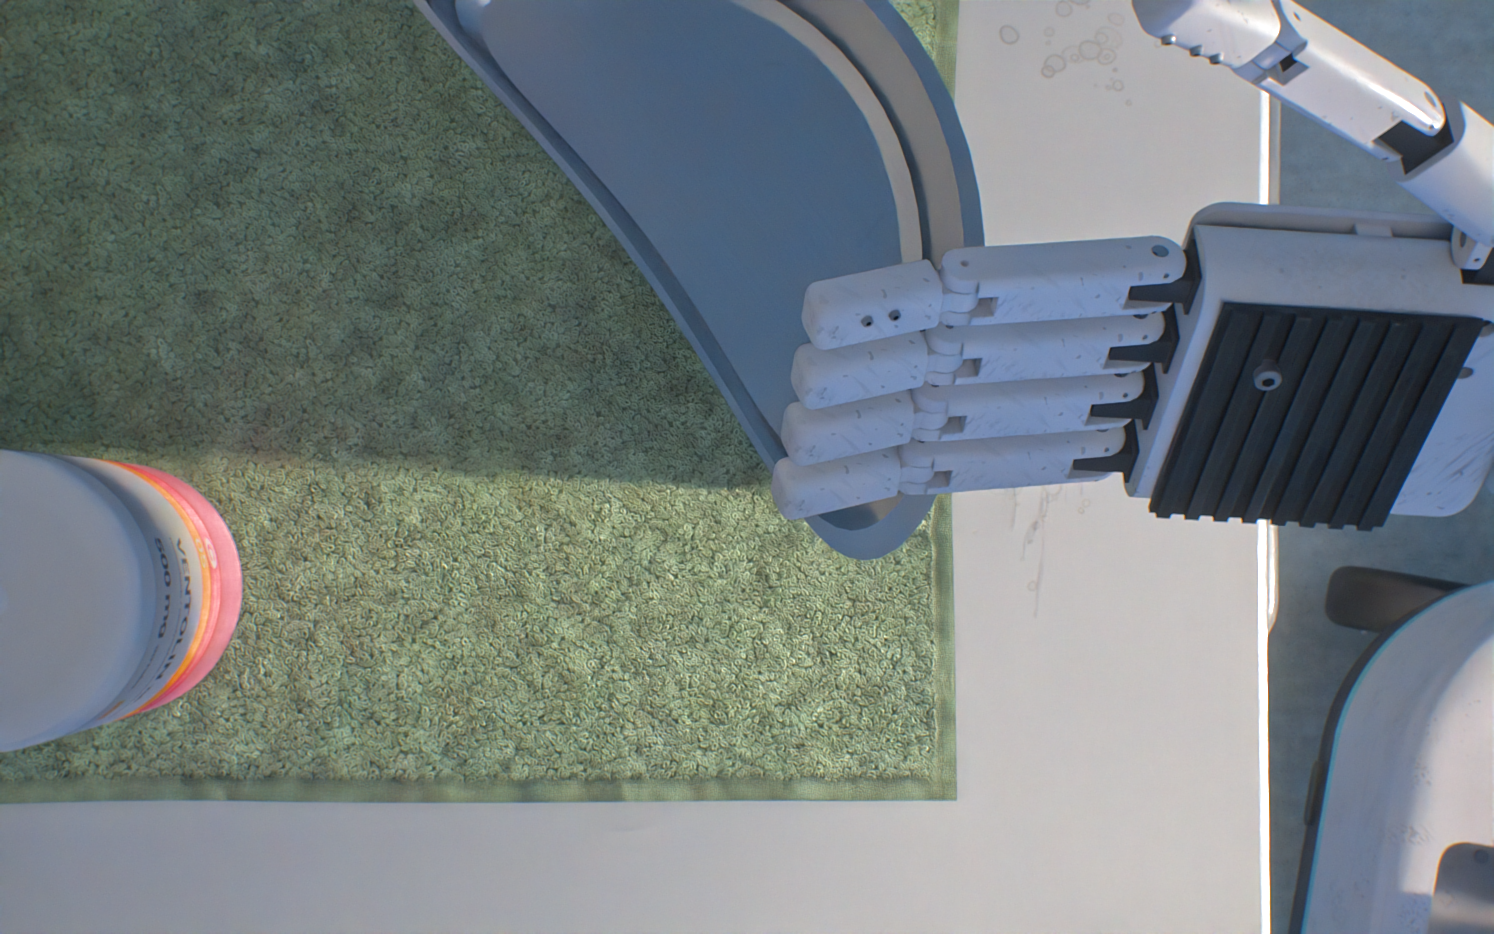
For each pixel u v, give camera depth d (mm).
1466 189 515
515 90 799
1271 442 567
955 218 763
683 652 798
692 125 800
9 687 648
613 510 799
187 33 804
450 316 801
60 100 803
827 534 754
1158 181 808
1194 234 554
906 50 760
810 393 538
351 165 803
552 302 801
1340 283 537
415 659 797
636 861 799
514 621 798
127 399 800
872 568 799
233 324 801
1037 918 799
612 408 800
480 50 799
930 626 798
